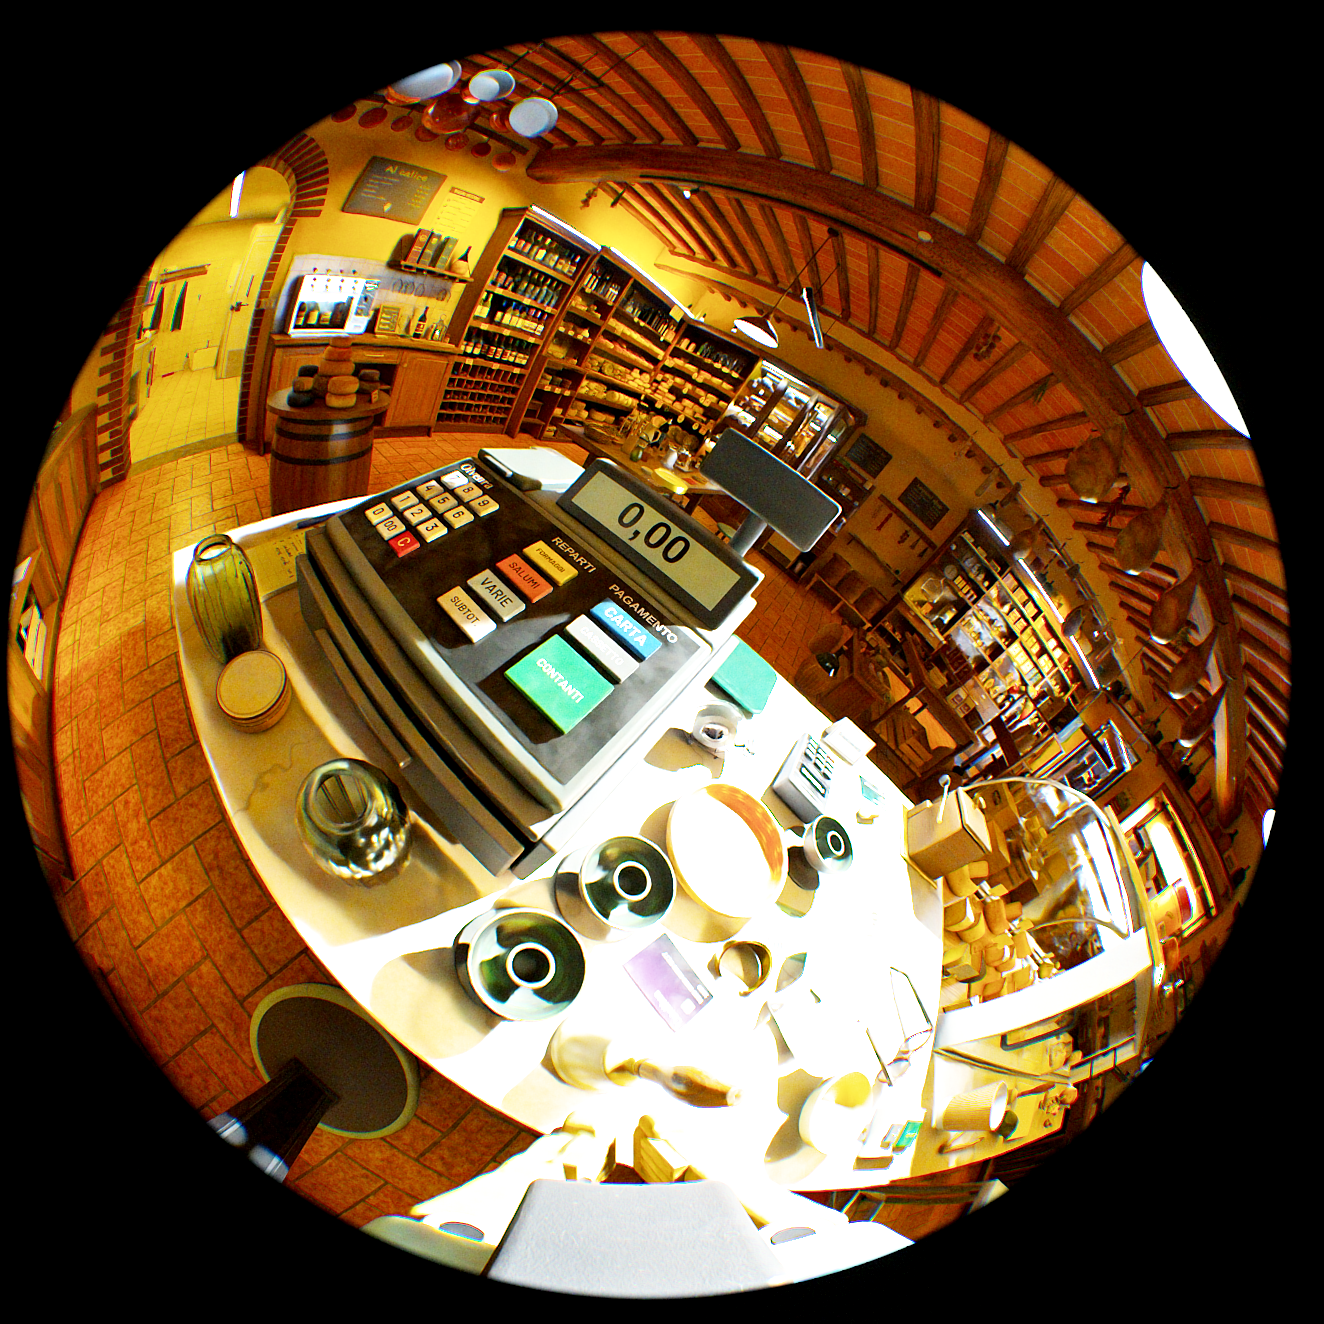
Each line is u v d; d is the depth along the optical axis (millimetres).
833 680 2649
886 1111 154
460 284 1866
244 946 390
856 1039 224
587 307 2941
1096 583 2079
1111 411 521
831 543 4875
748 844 390
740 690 596
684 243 2450
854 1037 227
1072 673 3397
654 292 3064
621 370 4000
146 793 371
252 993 313
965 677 2231
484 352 2609
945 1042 249
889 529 4371
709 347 4064
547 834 202
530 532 299
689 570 314
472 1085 125
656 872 287
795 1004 261
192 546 225
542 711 222
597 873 277
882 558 4584
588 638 258
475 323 2140
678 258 2780
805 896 381
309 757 225
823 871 370
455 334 2186
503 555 278
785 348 3895
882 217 661
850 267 1544
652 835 354
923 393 2472
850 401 3862
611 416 4681
